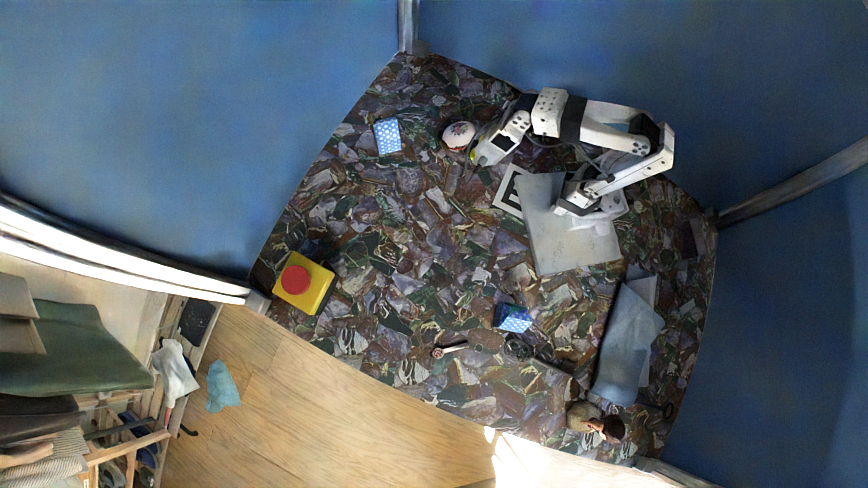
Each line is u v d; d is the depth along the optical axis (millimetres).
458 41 526
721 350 417
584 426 403
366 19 404
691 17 246
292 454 1070
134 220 202
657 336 484
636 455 431
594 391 437
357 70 478
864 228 129
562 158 545
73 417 302
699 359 467
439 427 1148
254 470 1029
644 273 505
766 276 360
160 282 236
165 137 202
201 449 1017
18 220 64
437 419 1155
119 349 619
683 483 316
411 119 540
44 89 63
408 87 557
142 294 978
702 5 217
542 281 492
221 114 259
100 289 723
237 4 191
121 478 614
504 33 463
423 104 549
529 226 494
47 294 456
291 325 450
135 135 167
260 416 1095
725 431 312
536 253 485
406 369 449
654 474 389
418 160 522
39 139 75
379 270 478
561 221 500
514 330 433
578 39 402
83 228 141
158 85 166
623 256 512
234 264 409
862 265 129
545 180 515
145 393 899
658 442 437
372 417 1139
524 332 472
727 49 245
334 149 518
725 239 514
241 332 1169
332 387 1154
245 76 262
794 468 134
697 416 396
